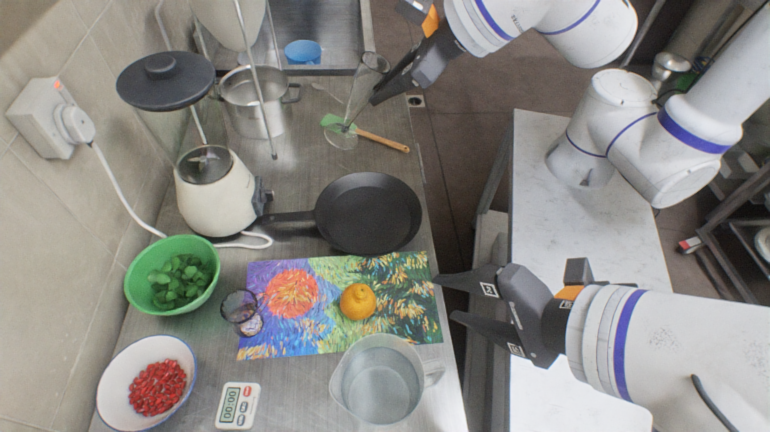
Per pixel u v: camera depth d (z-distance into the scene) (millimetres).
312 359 744
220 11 816
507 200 2045
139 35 914
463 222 1948
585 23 499
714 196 2121
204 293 737
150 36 966
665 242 1925
